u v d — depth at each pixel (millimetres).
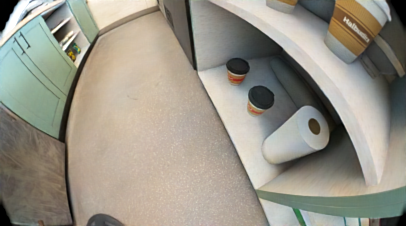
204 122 616
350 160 116
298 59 112
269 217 318
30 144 228
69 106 719
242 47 556
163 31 1085
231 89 552
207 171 515
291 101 516
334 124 449
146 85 744
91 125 636
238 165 520
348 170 101
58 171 393
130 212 427
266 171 394
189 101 673
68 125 647
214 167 522
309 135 215
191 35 457
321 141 206
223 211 436
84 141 587
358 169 80
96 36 1289
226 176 502
